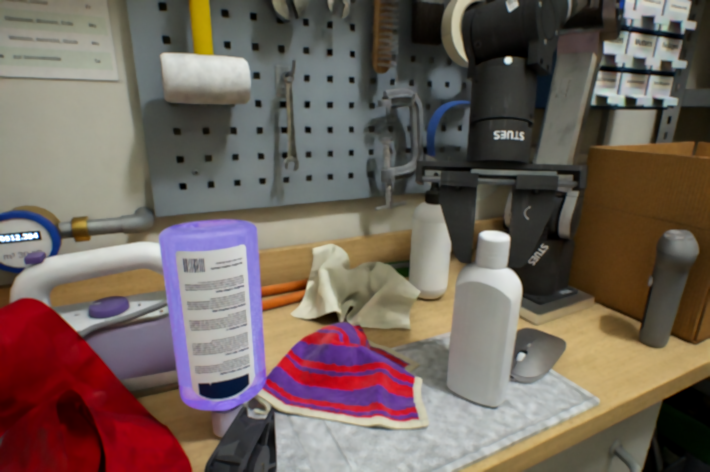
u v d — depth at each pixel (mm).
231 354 329
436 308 607
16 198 512
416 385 425
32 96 492
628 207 569
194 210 593
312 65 611
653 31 732
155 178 559
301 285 655
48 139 510
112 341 472
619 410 417
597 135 972
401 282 569
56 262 391
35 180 516
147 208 577
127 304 433
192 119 559
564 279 625
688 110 1111
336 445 353
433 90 716
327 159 663
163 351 454
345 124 660
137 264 418
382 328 547
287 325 555
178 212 584
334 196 687
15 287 383
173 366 428
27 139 501
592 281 631
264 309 590
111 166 548
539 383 437
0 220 443
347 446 352
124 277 577
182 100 491
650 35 729
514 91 356
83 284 556
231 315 320
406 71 682
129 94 535
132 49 523
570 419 391
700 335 517
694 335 518
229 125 582
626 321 577
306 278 709
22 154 503
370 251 752
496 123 360
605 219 601
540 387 430
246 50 565
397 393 411
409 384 424
